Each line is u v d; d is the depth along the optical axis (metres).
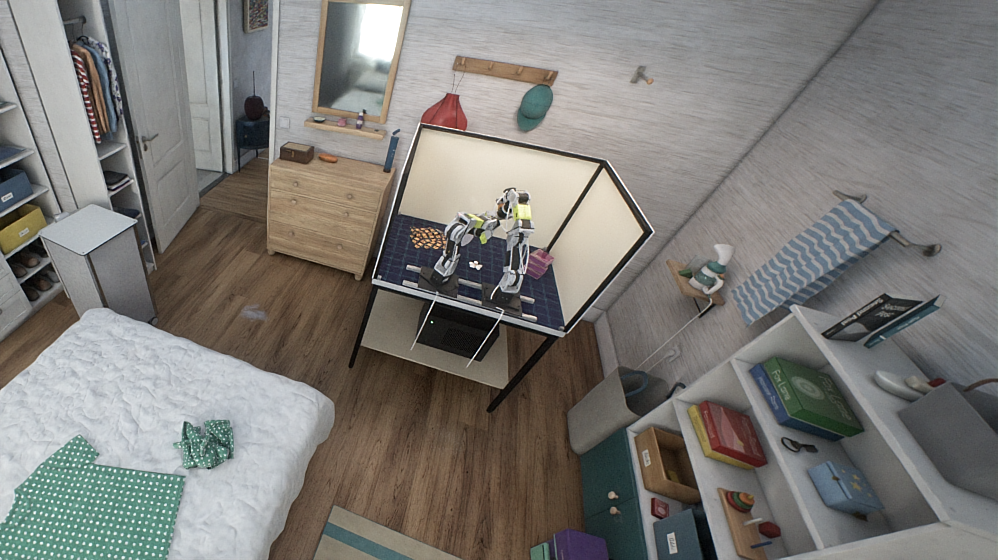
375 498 1.992
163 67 2.746
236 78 3.986
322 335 2.801
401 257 2.128
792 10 1.415
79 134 2.218
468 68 2.181
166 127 3.017
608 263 1.530
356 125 2.680
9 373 2.564
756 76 1.611
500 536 1.836
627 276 2.556
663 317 2.132
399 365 2.609
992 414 0.703
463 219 1.689
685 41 1.660
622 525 1.545
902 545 0.709
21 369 2.589
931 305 0.836
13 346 2.735
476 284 1.939
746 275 1.630
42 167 2.523
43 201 2.785
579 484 2.004
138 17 2.303
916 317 0.864
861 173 1.218
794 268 1.316
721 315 1.712
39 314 2.967
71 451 1.534
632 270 2.513
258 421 1.649
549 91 2.028
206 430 1.498
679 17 1.615
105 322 2.066
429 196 2.306
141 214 2.910
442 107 2.354
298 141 3.039
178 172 3.425
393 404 2.395
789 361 1.160
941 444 0.700
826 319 1.054
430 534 1.857
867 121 1.234
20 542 1.287
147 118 2.715
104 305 2.329
